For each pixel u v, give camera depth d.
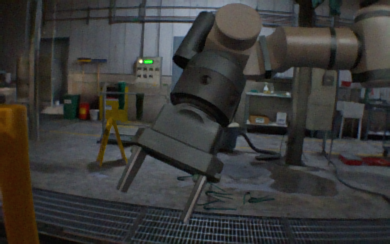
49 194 2.514
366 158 4.338
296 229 2.326
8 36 7.295
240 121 6.906
